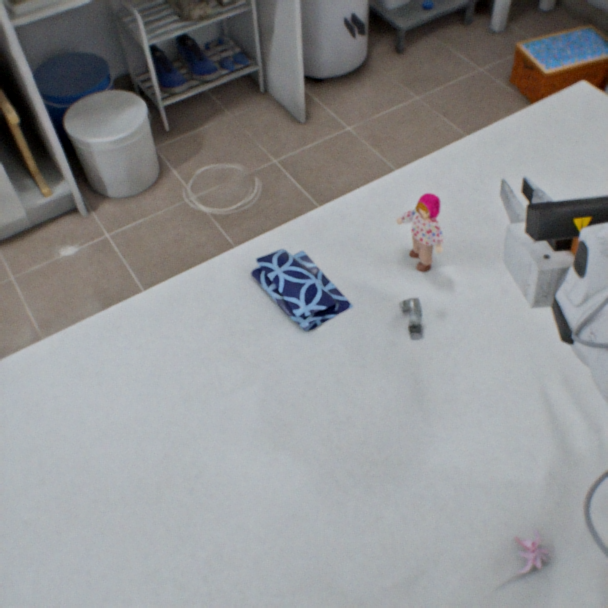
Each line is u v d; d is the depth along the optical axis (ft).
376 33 9.647
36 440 2.938
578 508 2.658
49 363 3.183
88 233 7.422
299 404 2.994
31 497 2.779
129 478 2.812
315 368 3.106
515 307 3.273
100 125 7.230
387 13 9.215
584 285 1.946
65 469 2.849
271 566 2.570
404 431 2.893
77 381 3.116
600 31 9.444
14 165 7.577
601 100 4.235
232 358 3.159
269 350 3.178
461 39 9.464
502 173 3.860
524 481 2.735
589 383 2.999
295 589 2.515
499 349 3.129
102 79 7.748
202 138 8.353
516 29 9.562
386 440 2.870
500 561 2.546
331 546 2.607
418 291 3.358
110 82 7.945
